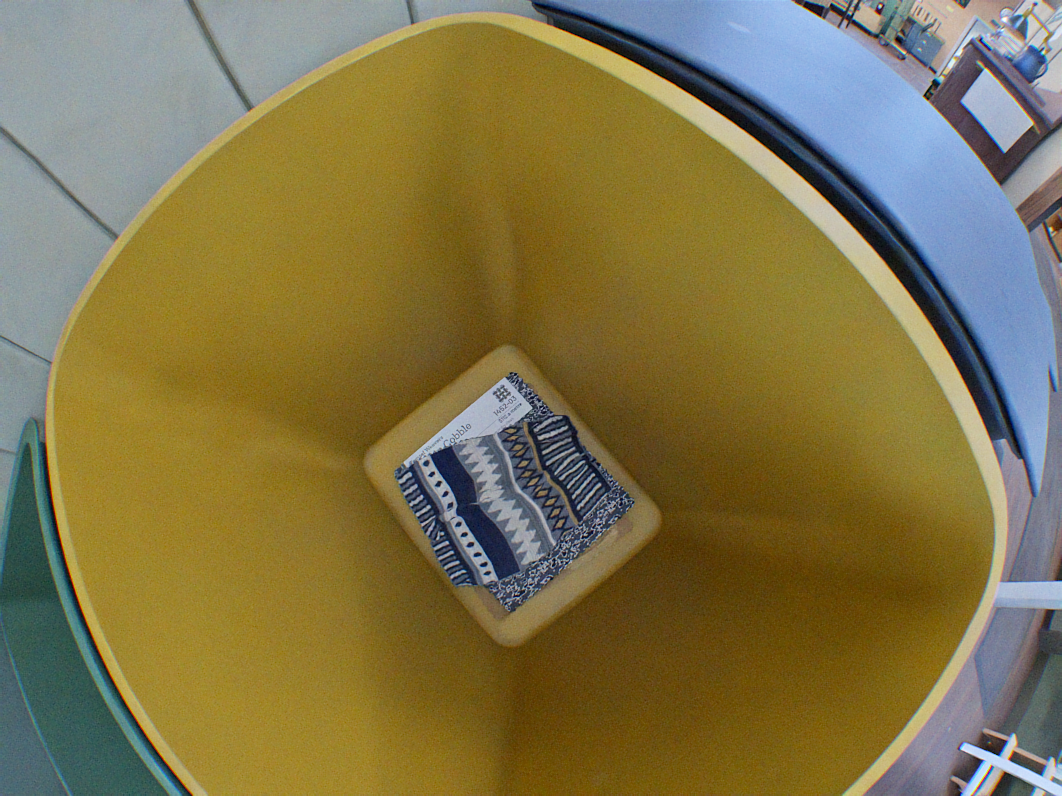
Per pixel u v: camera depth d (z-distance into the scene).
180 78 0.071
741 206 0.102
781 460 0.166
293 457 0.282
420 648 0.243
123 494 0.099
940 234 0.079
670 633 0.209
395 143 0.161
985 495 0.064
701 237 0.126
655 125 0.105
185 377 0.163
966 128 0.539
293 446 0.286
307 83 0.104
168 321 0.132
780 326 0.121
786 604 0.153
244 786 0.050
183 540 0.124
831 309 0.097
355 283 0.221
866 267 0.080
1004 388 0.065
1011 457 0.639
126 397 0.124
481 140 0.186
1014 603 0.198
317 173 0.144
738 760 0.086
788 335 0.120
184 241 0.114
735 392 0.168
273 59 0.104
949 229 0.081
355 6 0.107
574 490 0.395
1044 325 0.075
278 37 0.095
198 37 0.060
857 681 0.079
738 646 0.153
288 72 0.117
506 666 0.313
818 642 0.114
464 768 0.158
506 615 0.370
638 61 0.125
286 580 0.178
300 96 0.106
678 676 0.164
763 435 0.168
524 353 0.446
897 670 0.067
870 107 0.101
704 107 0.096
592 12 0.107
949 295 0.076
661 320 0.183
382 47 0.111
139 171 0.089
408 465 0.407
